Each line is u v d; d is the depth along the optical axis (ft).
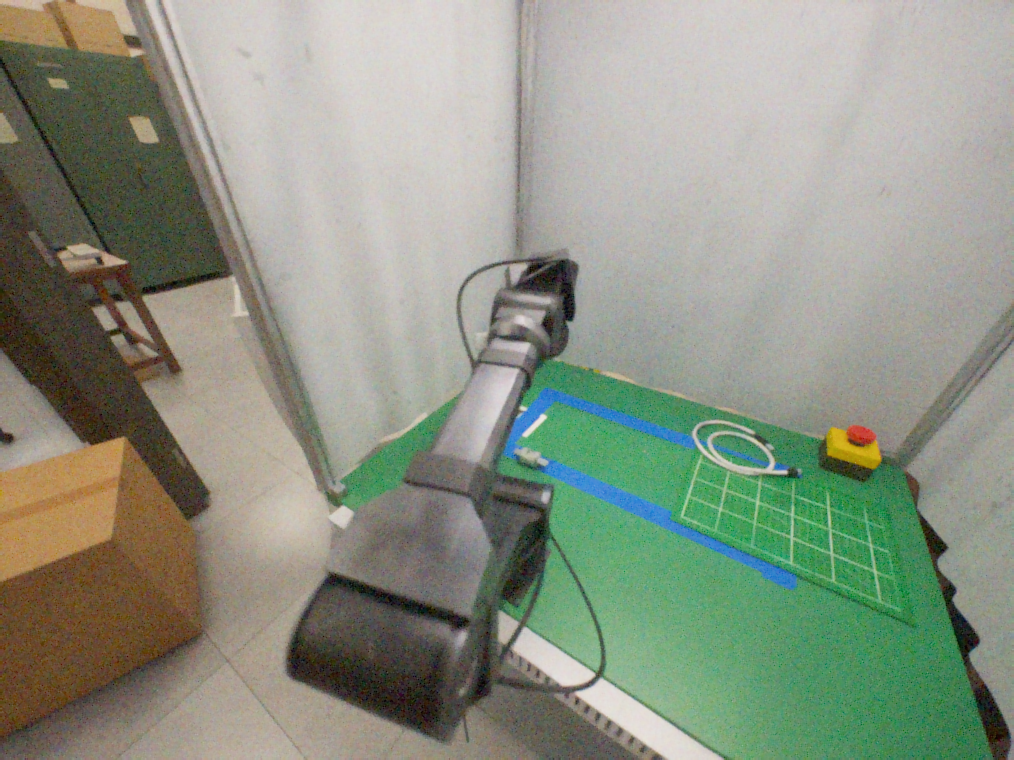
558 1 2.220
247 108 1.331
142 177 11.827
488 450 0.779
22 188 10.139
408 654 0.547
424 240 2.181
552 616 1.569
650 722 1.294
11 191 3.469
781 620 1.567
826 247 2.099
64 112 10.311
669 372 2.931
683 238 2.422
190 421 7.301
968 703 1.341
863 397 2.348
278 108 1.419
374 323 2.099
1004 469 1.664
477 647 0.644
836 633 1.528
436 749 3.423
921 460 2.211
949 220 1.813
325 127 1.580
